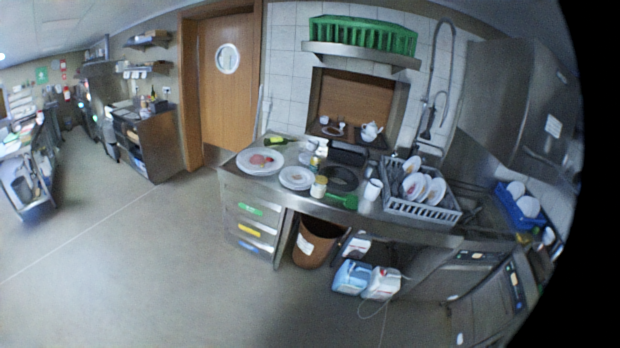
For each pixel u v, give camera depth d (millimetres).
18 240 728
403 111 1074
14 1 340
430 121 786
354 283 886
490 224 438
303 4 1157
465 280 377
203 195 2098
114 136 2392
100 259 1068
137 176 2302
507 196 425
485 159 638
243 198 1091
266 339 708
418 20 774
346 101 1693
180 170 2524
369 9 937
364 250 1187
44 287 532
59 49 2641
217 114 2235
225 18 1761
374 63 1056
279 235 1057
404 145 1093
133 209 1736
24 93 1543
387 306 756
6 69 1663
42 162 1553
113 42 2777
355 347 534
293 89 1432
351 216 746
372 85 1508
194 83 2200
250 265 1296
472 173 728
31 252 731
